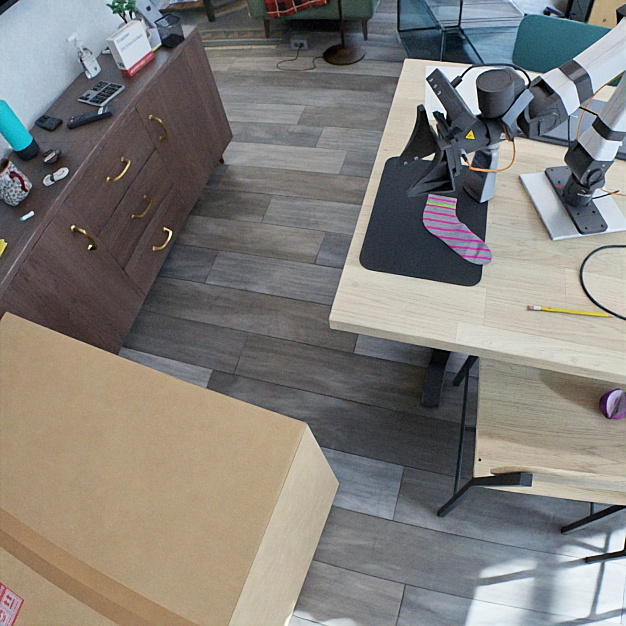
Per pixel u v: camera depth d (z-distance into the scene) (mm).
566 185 867
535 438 951
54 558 638
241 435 714
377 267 868
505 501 1292
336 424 1480
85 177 1227
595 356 730
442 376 1481
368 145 2122
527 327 773
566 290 800
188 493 677
